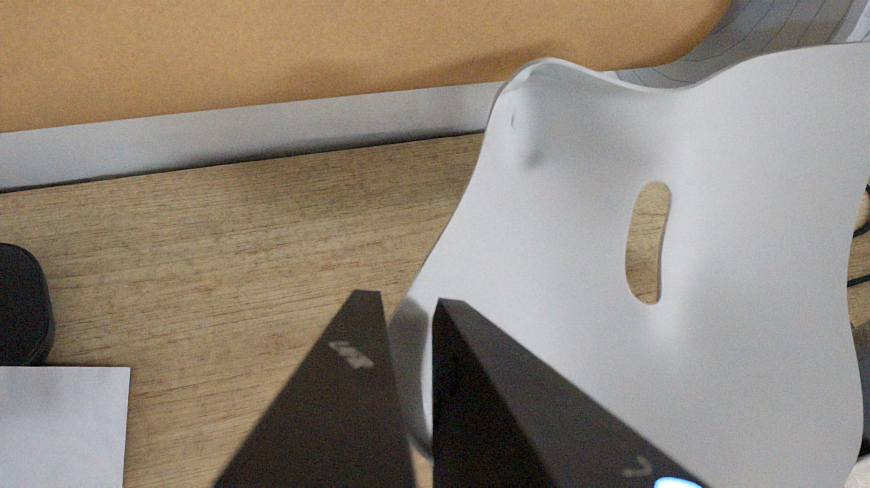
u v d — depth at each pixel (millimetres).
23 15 161
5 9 159
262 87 209
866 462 444
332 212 561
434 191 590
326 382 82
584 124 186
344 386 81
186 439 439
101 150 542
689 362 186
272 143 597
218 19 178
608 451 71
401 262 543
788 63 183
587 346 184
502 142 181
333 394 78
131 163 566
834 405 179
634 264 577
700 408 176
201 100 209
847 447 171
